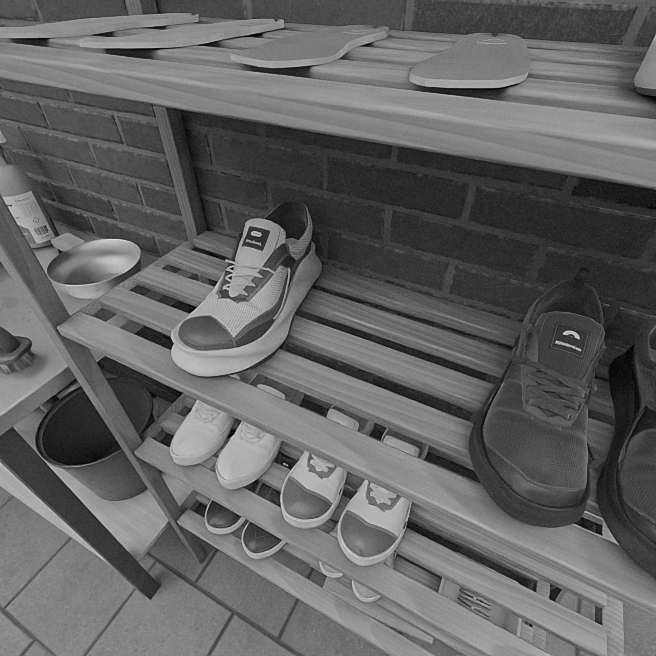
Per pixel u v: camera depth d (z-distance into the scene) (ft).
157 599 3.831
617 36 1.236
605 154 0.531
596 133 0.528
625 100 0.671
